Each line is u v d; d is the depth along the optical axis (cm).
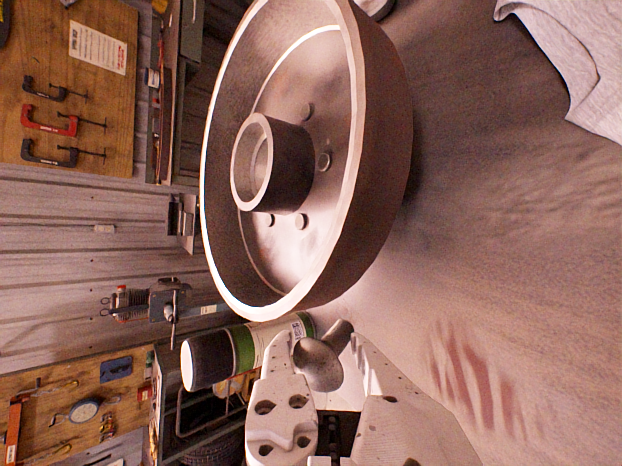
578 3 18.2
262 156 31.0
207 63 206.5
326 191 24.6
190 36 139.3
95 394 164.3
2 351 160.0
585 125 17.9
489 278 22.7
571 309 18.7
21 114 144.0
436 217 26.5
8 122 143.5
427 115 27.5
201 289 235.1
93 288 184.2
